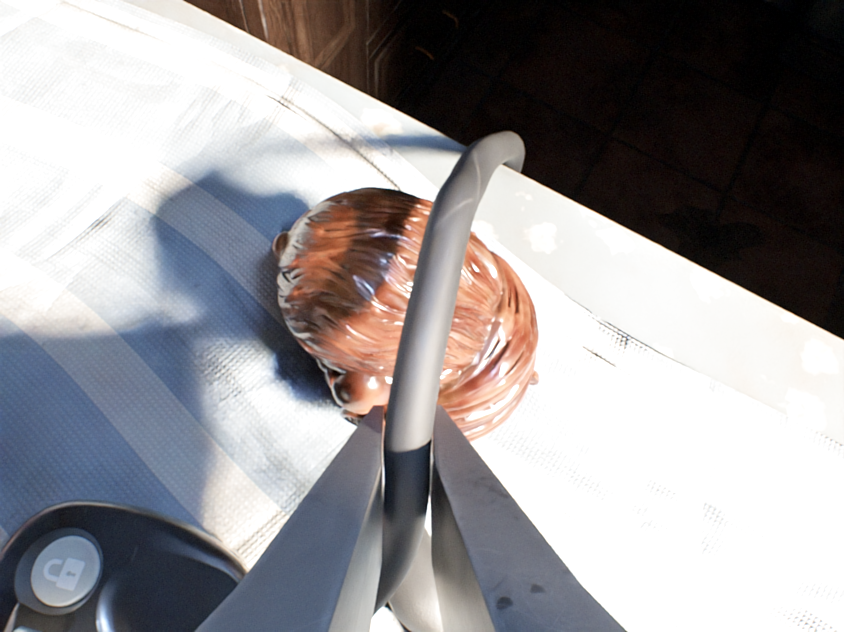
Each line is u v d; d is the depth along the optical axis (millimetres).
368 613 80
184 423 147
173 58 182
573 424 152
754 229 1206
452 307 87
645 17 1377
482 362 114
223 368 152
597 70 1315
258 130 175
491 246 168
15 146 169
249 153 172
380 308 102
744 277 1169
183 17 189
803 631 140
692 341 164
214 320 156
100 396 147
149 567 122
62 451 142
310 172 172
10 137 169
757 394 160
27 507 138
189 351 153
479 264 113
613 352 160
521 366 117
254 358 153
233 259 162
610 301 166
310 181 171
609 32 1354
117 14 186
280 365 153
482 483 76
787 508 149
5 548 122
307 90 181
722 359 163
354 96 184
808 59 1277
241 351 153
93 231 162
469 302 109
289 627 56
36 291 155
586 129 1260
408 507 89
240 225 165
